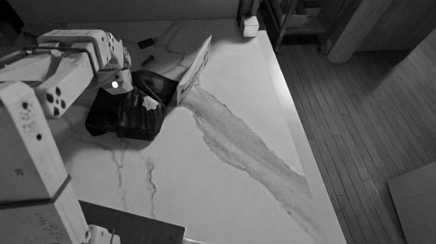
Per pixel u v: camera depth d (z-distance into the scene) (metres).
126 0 0.532
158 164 0.388
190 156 0.399
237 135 0.428
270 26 1.893
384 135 1.403
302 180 0.391
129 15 0.565
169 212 0.349
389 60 1.775
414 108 1.535
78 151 0.389
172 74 0.495
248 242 0.335
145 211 0.347
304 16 1.601
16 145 0.121
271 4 1.801
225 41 0.564
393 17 1.561
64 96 0.160
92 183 0.363
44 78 0.193
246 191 0.374
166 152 0.400
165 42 0.547
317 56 1.740
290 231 0.347
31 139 0.126
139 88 0.425
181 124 0.432
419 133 1.429
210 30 0.582
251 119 0.449
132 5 0.544
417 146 1.378
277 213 0.359
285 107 0.474
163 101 0.454
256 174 0.391
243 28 0.560
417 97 1.589
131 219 0.307
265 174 0.392
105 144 0.400
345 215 1.135
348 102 1.521
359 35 1.500
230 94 0.477
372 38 1.703
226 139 0.422
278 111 0.463
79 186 0.359
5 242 0.154
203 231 0.338
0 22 0.491
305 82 1.588
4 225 0.147
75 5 0.525
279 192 0.377
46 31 0.539
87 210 0.309
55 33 0.220
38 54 0.195
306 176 0.398
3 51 0.496
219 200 0.364
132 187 0.365
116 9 0.547
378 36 1.693
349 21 1.479
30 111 0.126
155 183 0.371
